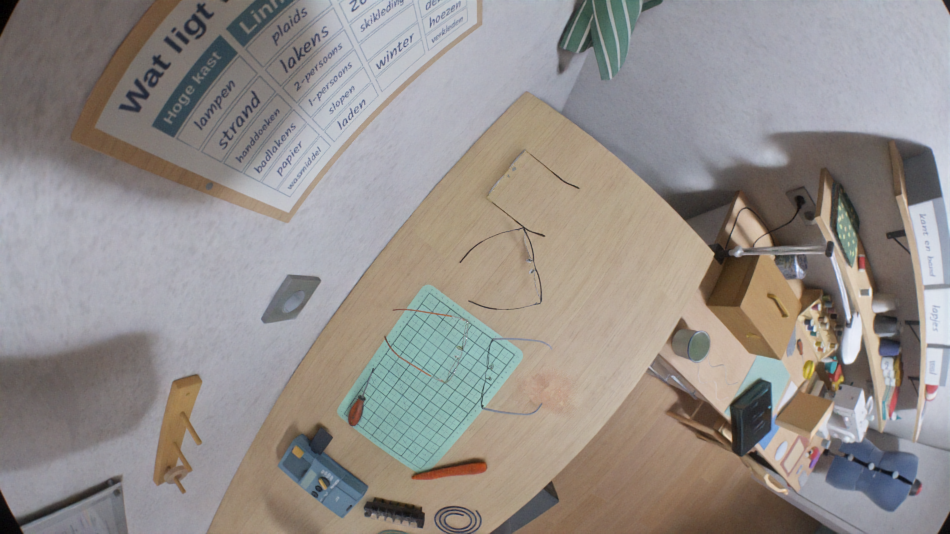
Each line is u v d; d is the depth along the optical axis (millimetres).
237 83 121
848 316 352
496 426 546
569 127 598
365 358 557
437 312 562
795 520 1210
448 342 557
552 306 566
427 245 576
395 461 537
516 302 567
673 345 693
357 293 568
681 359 700
